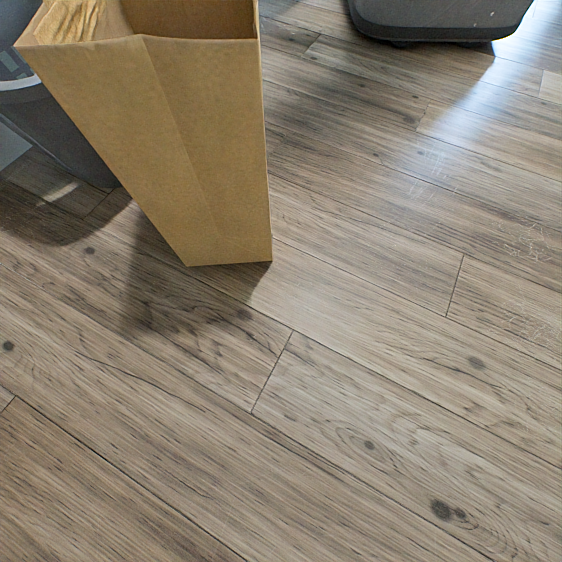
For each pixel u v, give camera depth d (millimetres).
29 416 408
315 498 372
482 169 626
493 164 633
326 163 627
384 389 430
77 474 380
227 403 419
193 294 491
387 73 772
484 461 393
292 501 371
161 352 449
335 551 350
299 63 785
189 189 329
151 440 398
